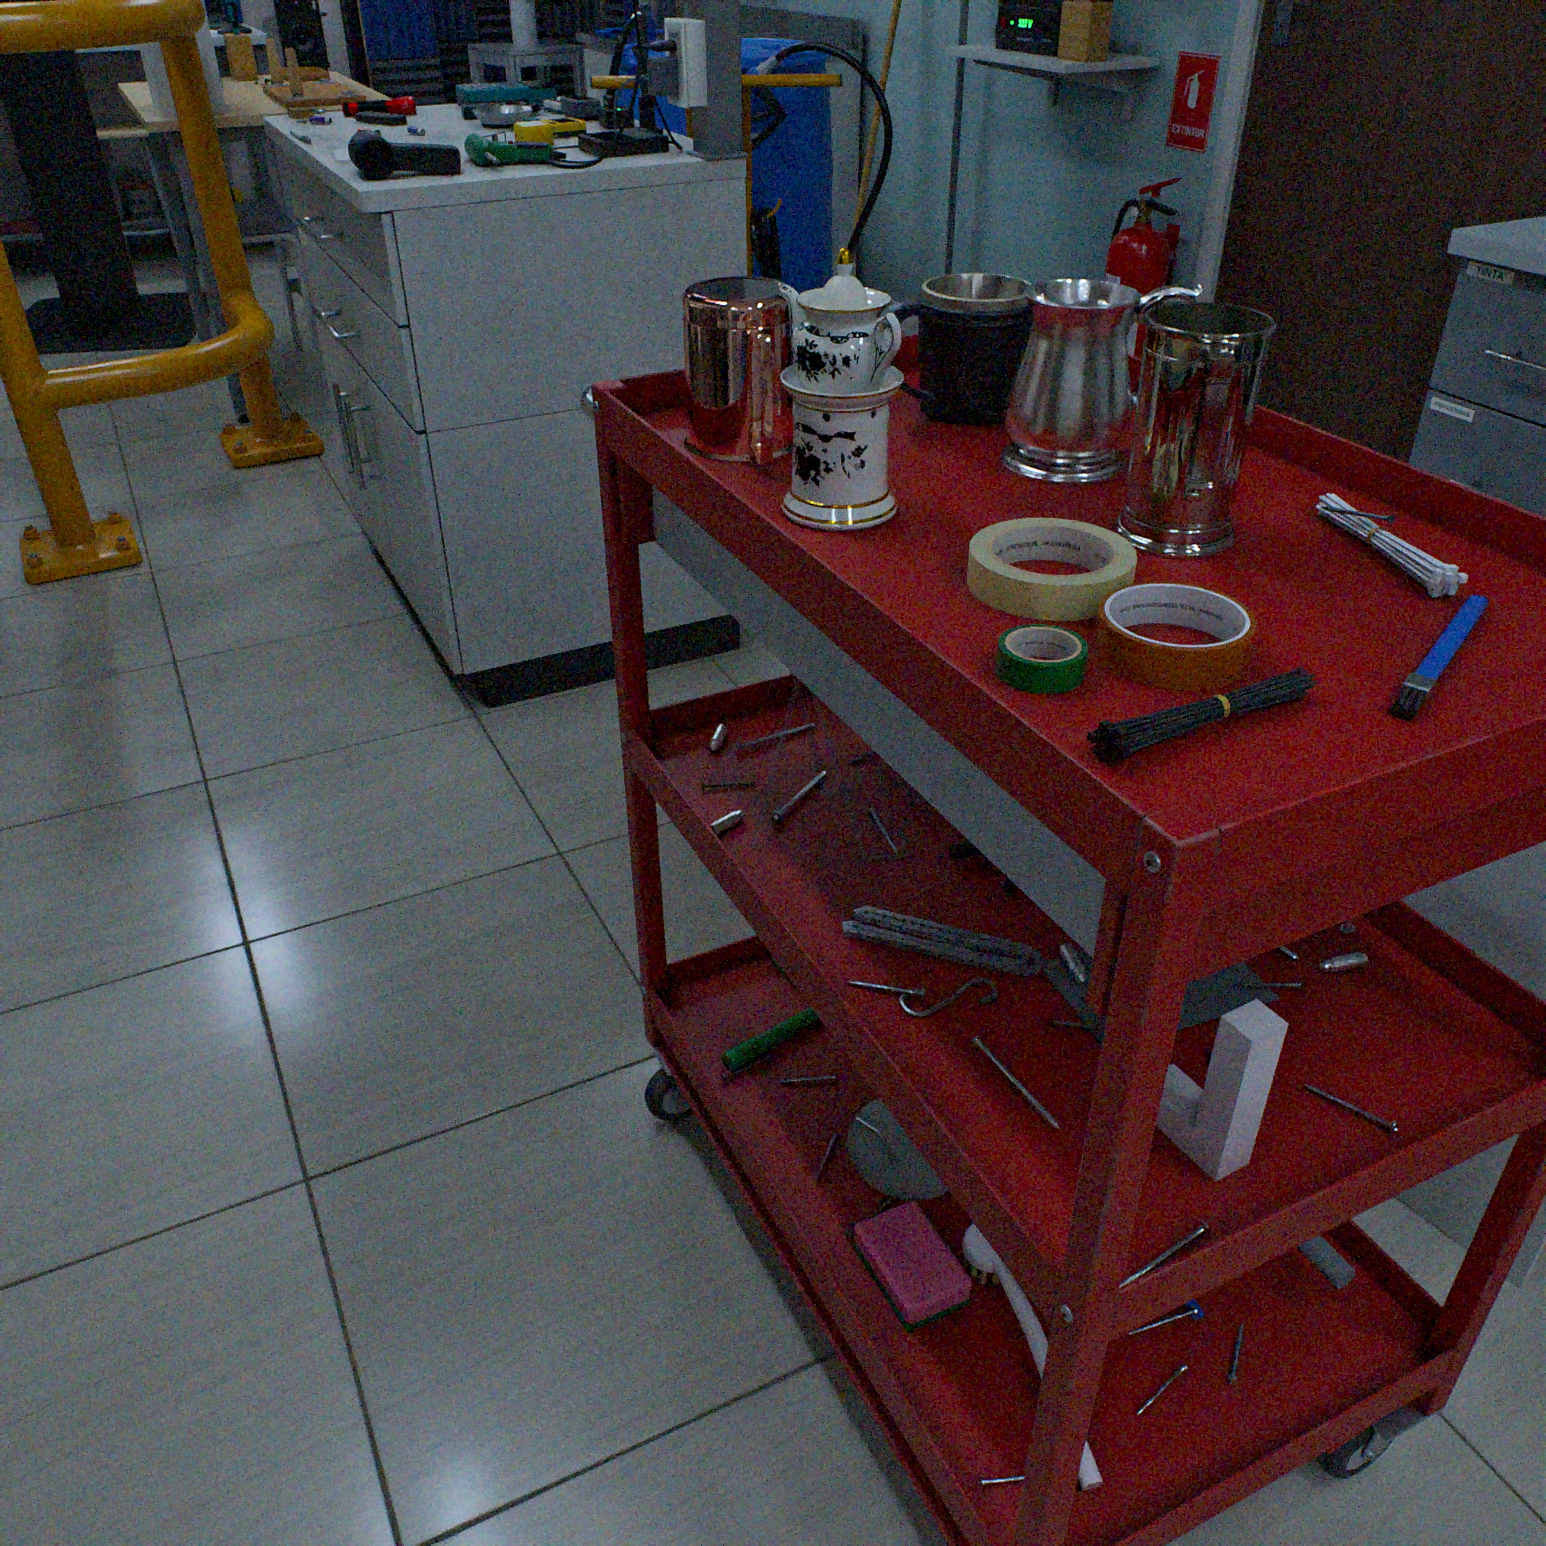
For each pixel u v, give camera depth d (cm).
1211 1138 84.8
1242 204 296.6
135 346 425.8
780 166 298.7
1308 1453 104.4
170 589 277.6
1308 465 101.5
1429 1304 112.5
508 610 227.3
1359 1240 118.4
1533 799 75.3
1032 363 97.2
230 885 194.2
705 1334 132.8
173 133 325.2
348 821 207.2
